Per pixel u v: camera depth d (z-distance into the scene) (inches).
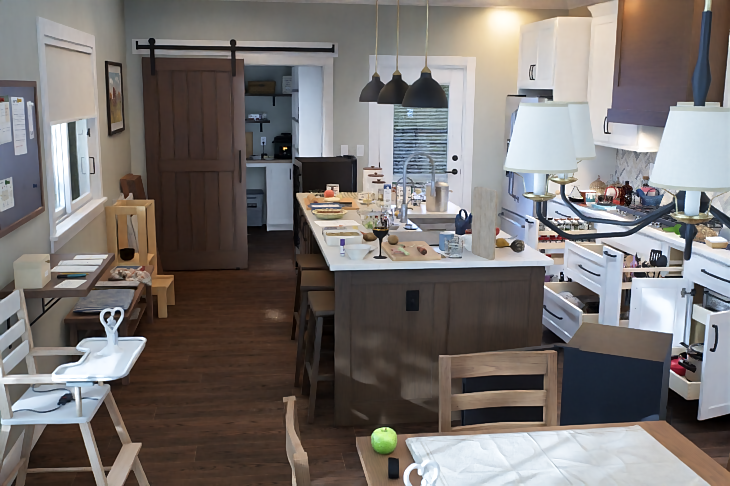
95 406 125.26
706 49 57.62
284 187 406.99
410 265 168.50
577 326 209.06
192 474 152.12
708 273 183.13
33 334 166.69
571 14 322.61
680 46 201.47
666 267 197.11
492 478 87.47
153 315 257.46
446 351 174.75
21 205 157.93
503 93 327.87
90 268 161.73
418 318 172.70
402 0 313.97
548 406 108.07
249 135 413.12
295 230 299.87
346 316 169.92
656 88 213.00
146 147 308.57
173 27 304.38
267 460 158.15
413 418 176.60
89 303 197.73
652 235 209.22
